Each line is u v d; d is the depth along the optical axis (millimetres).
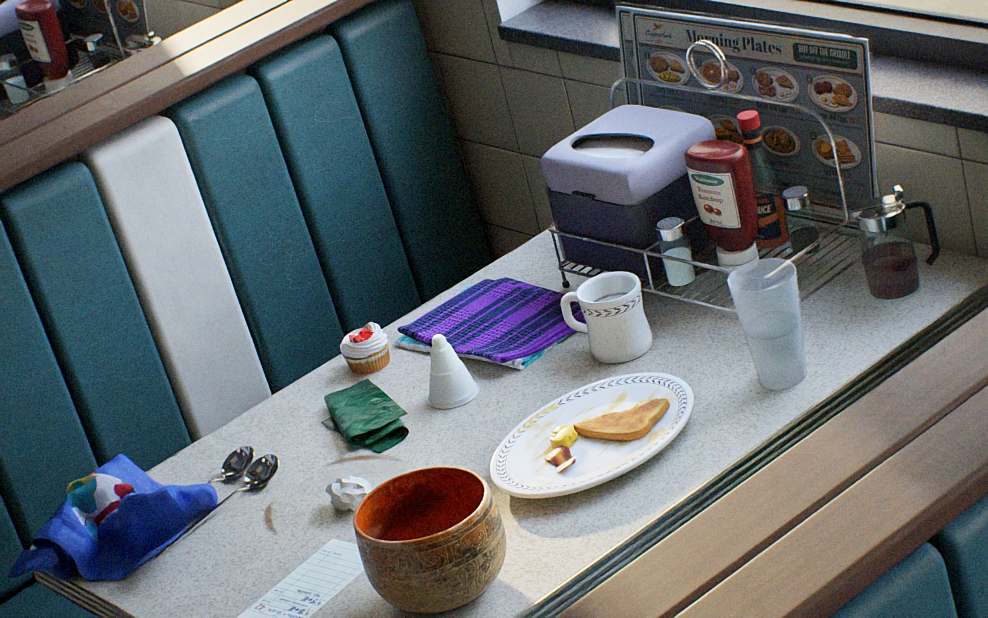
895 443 2262
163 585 2939
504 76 3848
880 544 2124
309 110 3770
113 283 3601
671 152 3225
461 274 4007
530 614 2712
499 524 2730
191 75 3618
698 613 2096
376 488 2785
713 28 3298
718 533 2198
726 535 2192
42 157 3481
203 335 3713
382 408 3168
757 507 2221
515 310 3332
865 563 2110
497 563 2723
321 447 3149
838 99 3174
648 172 3201
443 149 3944
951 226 3232
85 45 4443
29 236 3502
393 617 2759
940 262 3194
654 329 3218
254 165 3723
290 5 3790
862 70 3128
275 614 2821
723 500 2245
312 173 3792
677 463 2907
